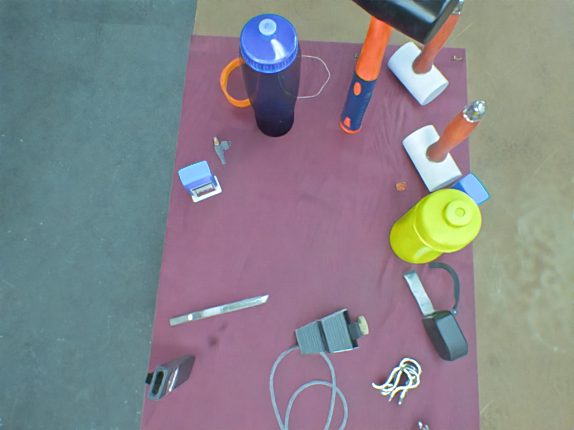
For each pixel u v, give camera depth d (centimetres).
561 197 66.0
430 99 68.2
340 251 64.1
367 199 65.9
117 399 139.1
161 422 58.9
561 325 61.7
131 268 148.7
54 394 139.5
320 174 66.9
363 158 67.4
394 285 62.9
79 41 169.0
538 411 59.1
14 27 170.5
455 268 63.5
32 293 146.9
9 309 145.7
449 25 54.4
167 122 161.0
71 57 167.4
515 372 60.3
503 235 64.7
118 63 166.7
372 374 60.2
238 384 59.9
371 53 47.9
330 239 64.5
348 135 68.3
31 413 138.3
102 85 164.6
